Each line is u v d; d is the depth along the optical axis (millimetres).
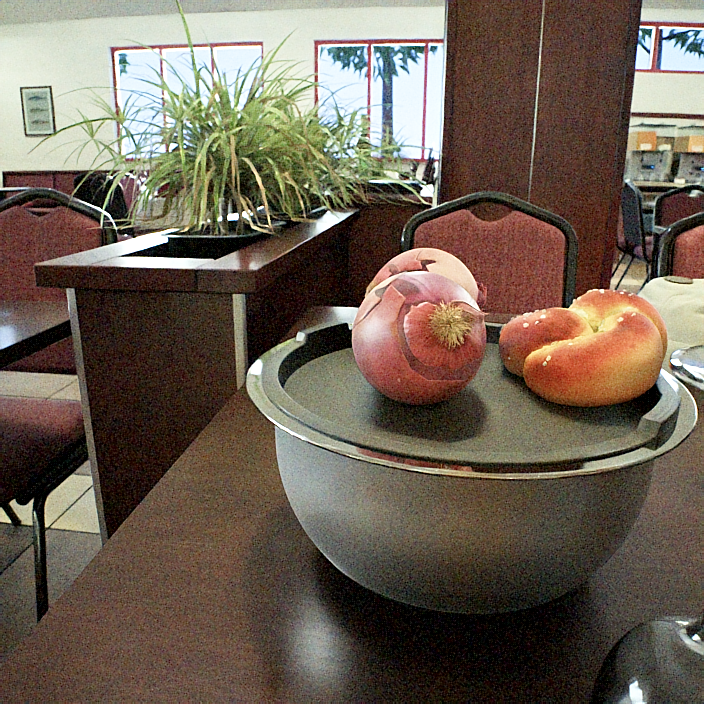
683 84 6510
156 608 334
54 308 1035
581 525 273
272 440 546
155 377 889
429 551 274
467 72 1888
